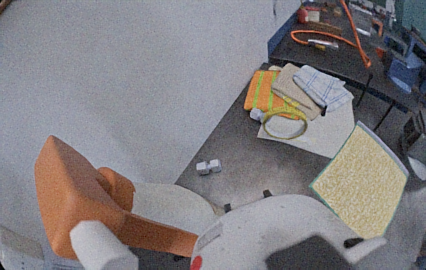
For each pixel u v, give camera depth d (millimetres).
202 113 319
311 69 377
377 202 161
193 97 279
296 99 330
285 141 306
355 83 384
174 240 71
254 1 316
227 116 389
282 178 266
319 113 317
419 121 115
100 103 145
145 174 242
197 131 326
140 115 200
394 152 191
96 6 89
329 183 226
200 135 340
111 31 120
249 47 382
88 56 112
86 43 103
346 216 179
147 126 217
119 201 71
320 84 341
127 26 133
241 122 366
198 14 207
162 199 108
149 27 156
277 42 546
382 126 238
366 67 349
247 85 439
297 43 535
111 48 130
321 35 554
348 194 200
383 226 125
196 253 51
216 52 283
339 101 319
